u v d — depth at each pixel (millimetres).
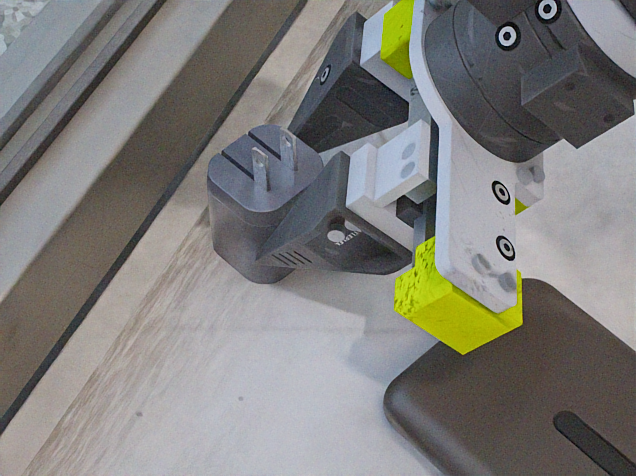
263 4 496
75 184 412
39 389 426
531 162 396
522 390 407
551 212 474
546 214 473
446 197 354
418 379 409
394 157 381
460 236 348
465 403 404
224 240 446
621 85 355
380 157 387
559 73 347
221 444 415
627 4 339
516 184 385
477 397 405
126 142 425
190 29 455
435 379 409
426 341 439
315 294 450
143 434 417
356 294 451
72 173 415
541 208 475
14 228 401
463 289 345
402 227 385
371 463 412
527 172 387
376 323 443
